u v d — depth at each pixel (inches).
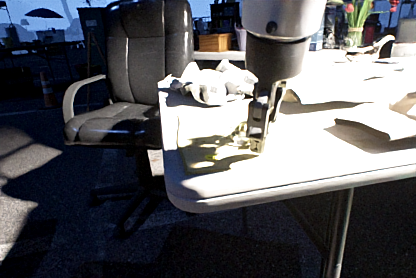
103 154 86.92
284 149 16.68
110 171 76.33
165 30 57.40
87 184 70.61
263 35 11.43
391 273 41.59
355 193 60.58
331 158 15.37
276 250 46.99
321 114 22.29
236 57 69.88
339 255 21.14
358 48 40.13
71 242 51.58
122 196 64.68
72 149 91.99
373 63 43.07
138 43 59.95
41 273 45.34
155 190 59.85
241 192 14.45
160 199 62.69
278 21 10.84
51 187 70.26
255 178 14.28
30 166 82.04
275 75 12.69
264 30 11.28
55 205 62.87
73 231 54.38
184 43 56.38
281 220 53.87
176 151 17.38
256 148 15.63
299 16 10.68
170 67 57.70
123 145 46.01
